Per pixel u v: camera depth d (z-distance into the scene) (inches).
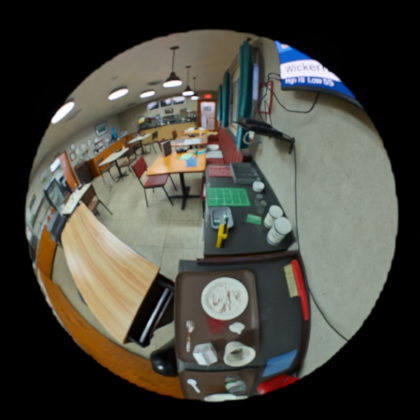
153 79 43.60
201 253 57.88
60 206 53.56
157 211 75.40
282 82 7.98
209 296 14.70
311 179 14.34
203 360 5.73
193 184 93.98
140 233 64.02
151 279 15.77
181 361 6.62
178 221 70.38
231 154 62.82
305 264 15.30
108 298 11.65
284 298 13.61
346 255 6.82
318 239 13.05
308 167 14.53
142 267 16.91
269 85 14.77
